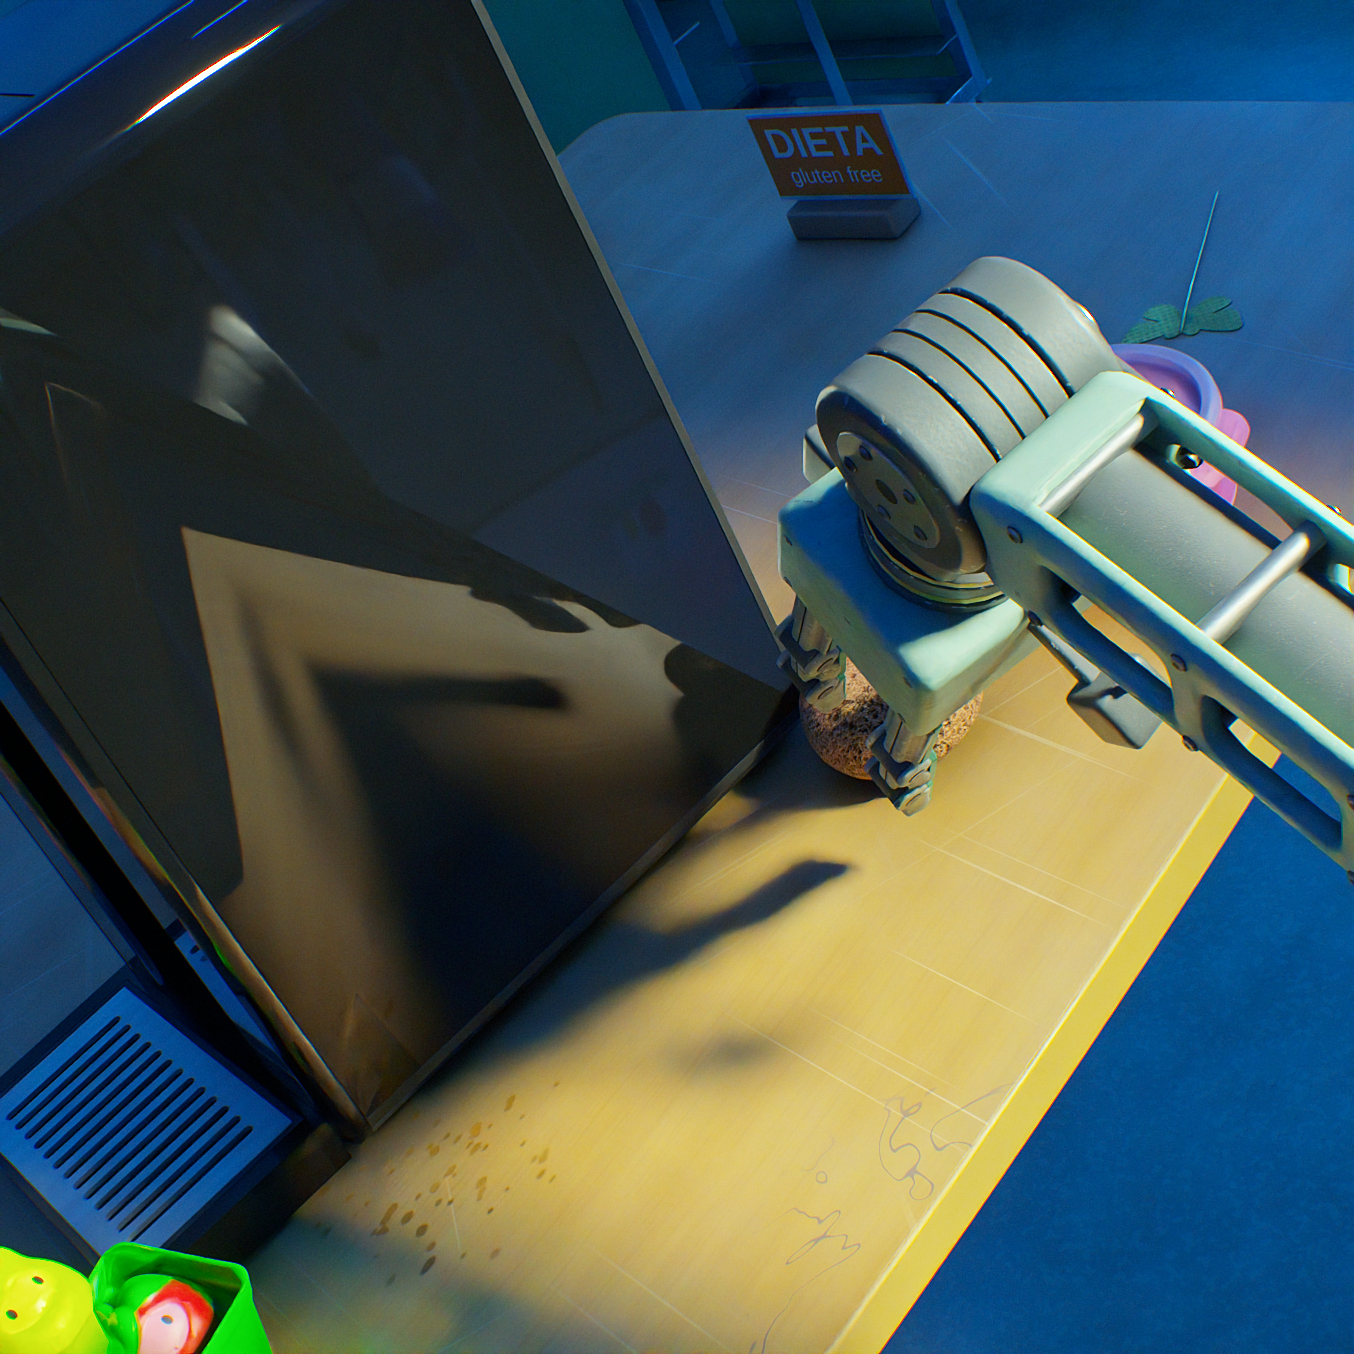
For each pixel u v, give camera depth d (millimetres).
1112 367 632
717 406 1265
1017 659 769
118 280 744
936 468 619
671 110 2522
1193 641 566
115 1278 844
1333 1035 1721
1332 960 1779
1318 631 564
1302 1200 1615
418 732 869
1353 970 1761
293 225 780
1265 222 1187
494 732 892
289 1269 879
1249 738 894
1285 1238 1596
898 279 1296
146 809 801
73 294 735
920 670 722
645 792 949
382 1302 846
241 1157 898
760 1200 812
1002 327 628
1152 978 1846
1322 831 576
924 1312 1680
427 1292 841
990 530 619
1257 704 554
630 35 2501
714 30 3888
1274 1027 1752
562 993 942
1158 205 1245
